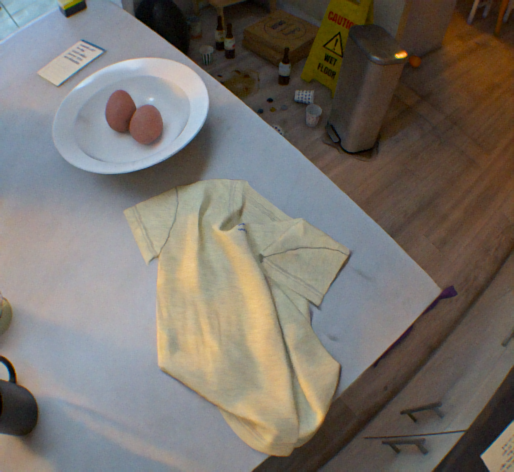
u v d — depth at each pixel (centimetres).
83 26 89.6
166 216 64.6
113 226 63.9
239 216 64.6
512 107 212.0
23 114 75.2
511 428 50.0
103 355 55.0
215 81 78.9
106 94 70.3
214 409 52.5
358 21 164.8
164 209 65.2
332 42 181.3
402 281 61.2
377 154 186.5
